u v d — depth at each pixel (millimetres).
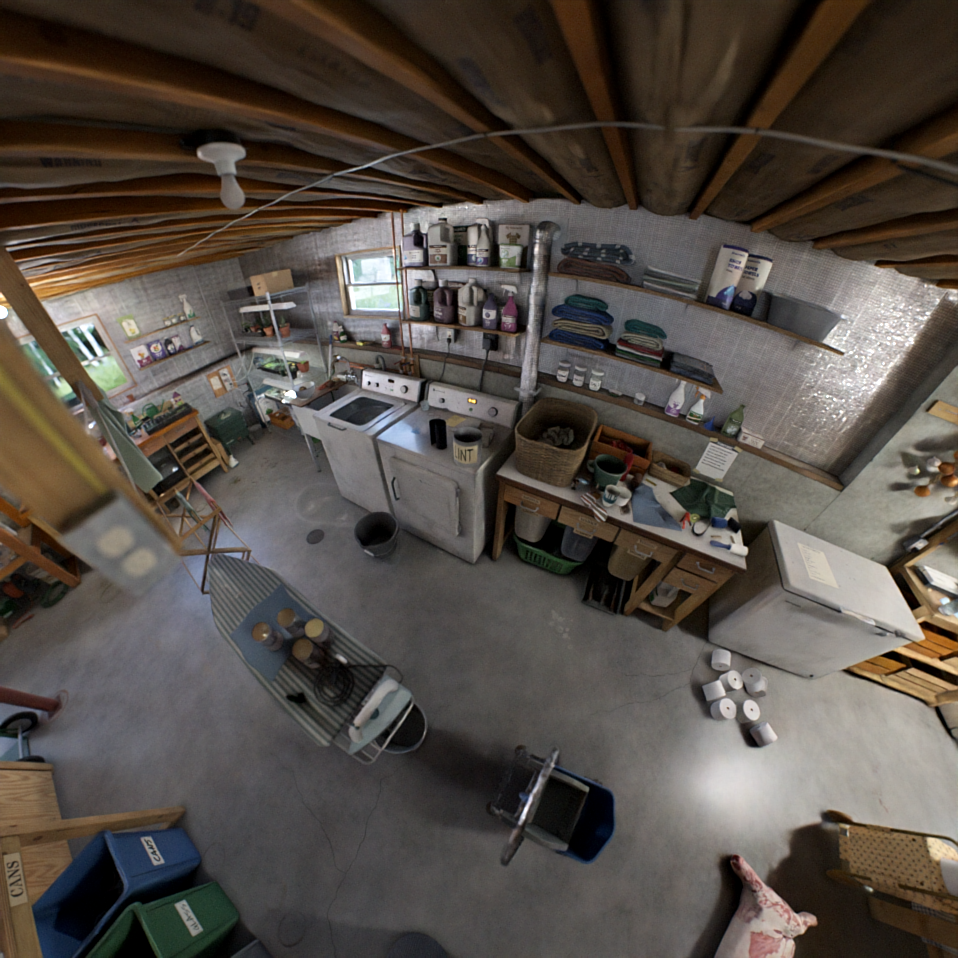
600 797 947
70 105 179
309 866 825
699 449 1590
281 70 244
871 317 788
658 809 1018
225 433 2996
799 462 1319
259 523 2446
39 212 380
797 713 1235
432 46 242
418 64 283
